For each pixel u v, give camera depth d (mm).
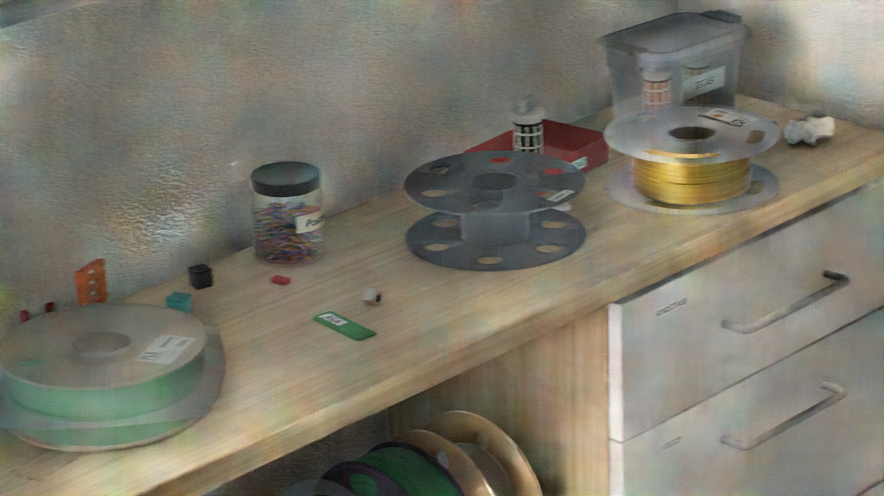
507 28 3187
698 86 3188
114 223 2801
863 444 3253
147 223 2836
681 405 2951
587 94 3329
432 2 3080
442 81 3125
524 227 2894
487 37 3165
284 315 2736
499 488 2888
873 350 3218
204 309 2757
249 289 2804
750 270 2986
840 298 3137
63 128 2720
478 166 2940
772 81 3339
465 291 2780
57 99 2705
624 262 2840
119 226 2808
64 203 2744
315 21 2948
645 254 2860
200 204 2886
